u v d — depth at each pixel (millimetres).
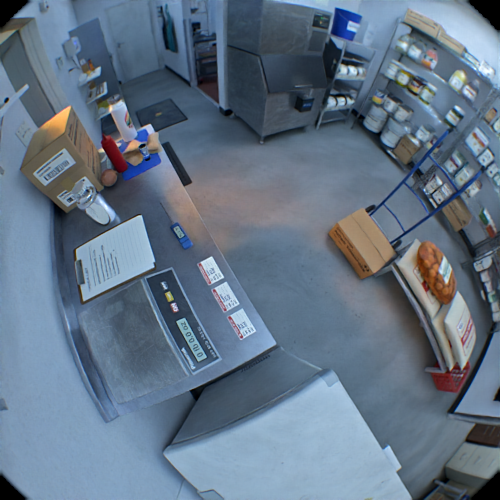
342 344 1341
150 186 697
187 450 395
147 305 484
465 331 876
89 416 314
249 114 1823
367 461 363
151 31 2116
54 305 447
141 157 748
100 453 237
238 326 537
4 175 303
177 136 2068
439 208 923
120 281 558
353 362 1287
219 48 1395
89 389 376
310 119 1945
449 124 1096
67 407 266
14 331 235
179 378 422
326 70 1525
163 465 389
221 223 1661
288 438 427
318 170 1942
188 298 558
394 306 1454
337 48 1553
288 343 1342
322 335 1366
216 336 524
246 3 740
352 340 1352
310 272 1541
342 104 1954
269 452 406
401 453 873
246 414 508
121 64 2487
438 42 548
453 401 1020
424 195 1979
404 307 1451
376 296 1484
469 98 686
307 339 1354
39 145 379
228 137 2070
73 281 548
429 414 1018
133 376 411
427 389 1138
